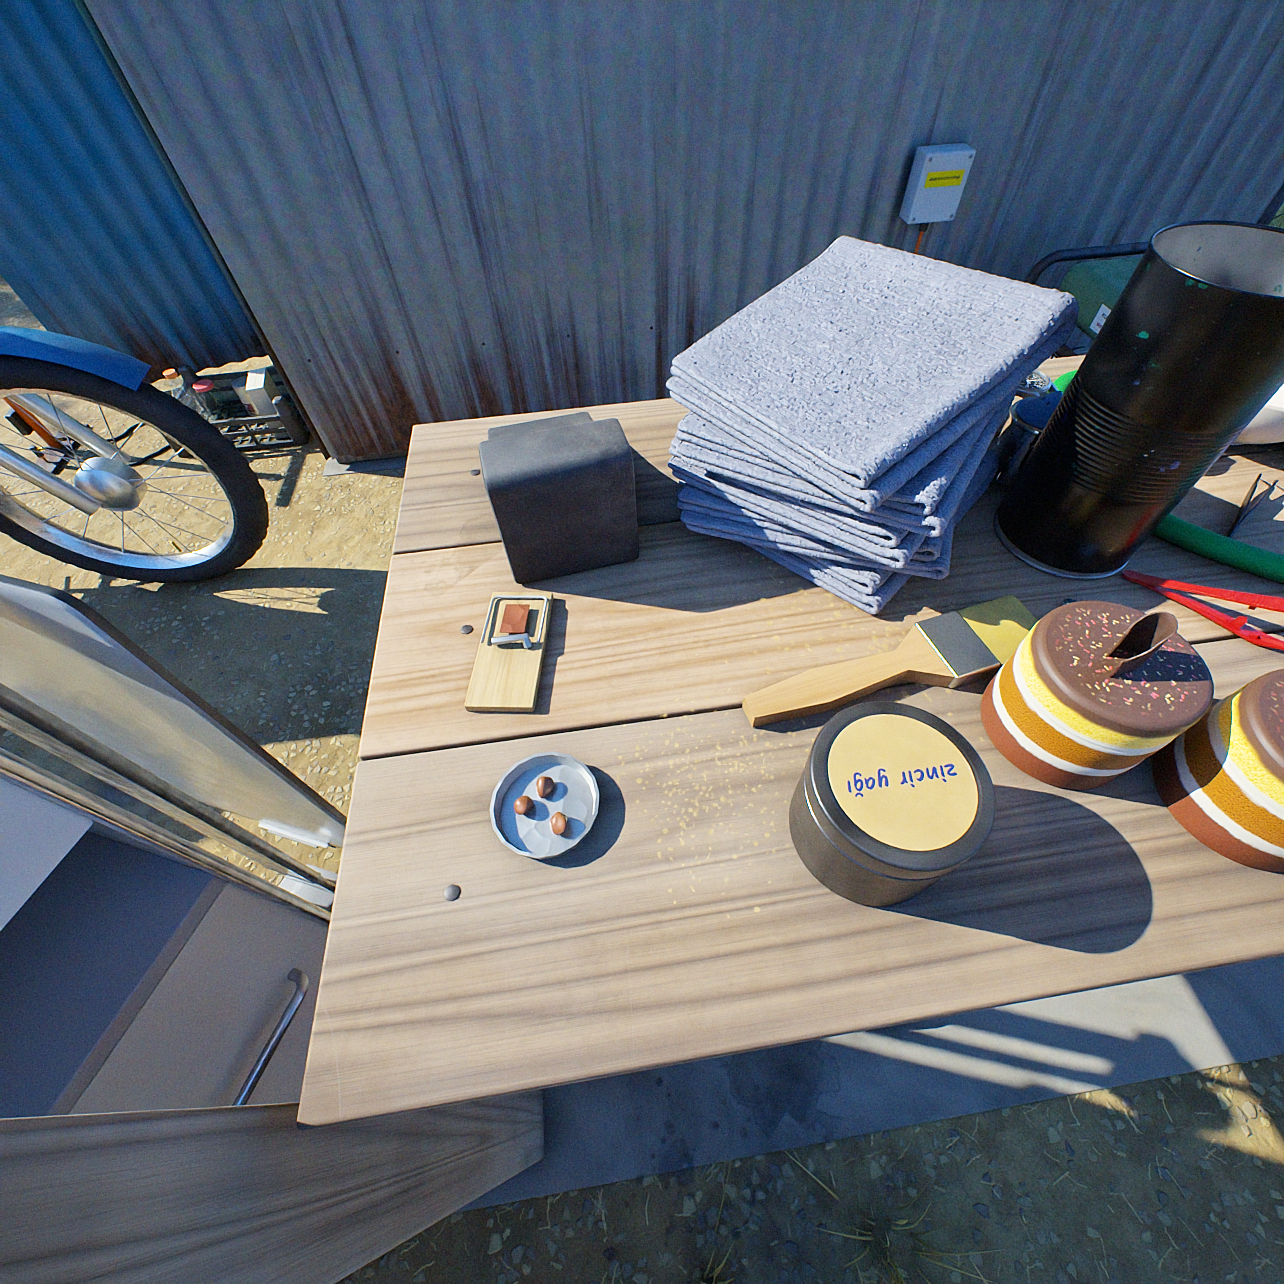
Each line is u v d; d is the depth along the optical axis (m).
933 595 0.443
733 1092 0.887
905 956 0.301
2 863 0.353
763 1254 0.786
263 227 1.336
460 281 1.472
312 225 1.334
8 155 1.593
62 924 0.484
